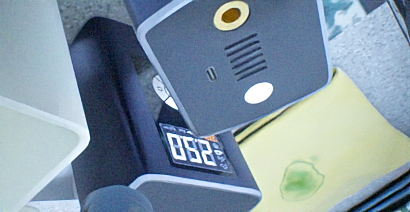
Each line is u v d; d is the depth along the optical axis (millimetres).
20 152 243
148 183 246
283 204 530
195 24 180
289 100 225
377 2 365
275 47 199
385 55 432
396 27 410
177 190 256
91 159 282
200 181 259
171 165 256
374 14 393
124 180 251
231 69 202
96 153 278
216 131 228
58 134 226
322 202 552
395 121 511
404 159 529
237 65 203
